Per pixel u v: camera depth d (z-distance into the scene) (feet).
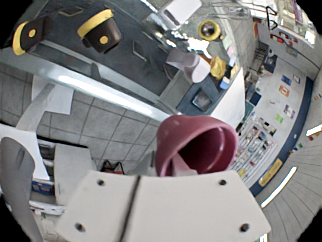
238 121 4.333
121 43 1.708
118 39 0.491
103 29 0.393
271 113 7.511
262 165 7.069
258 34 6.715
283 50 5.269
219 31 0.746
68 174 2.496
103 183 0.229
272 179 5.888
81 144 4.108
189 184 0.248
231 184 0.227
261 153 7.367
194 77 0.835
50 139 2.932
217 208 0.169
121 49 1.788
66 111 2.982
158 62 2.413
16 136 0.435
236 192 0.198
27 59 0.236
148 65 2.331
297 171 2.846
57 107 2.672
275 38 4.784
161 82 2.814
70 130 3.462
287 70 6.113
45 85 2.007
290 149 5.382
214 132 0.647
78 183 2.538
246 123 8.492
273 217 2.119
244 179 7.828
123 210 0.170
